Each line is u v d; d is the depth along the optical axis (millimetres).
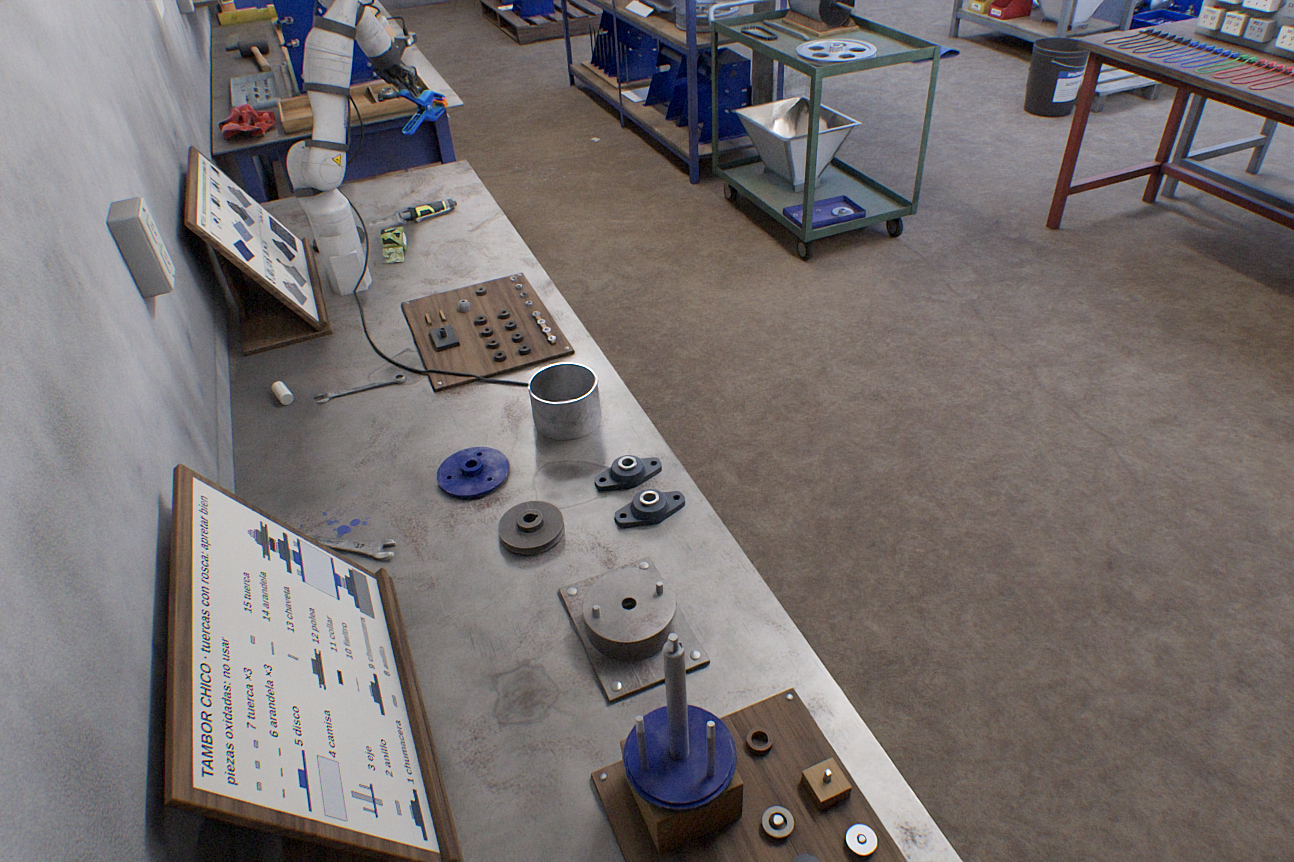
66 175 984
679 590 1174
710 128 4191
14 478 629
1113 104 4762
